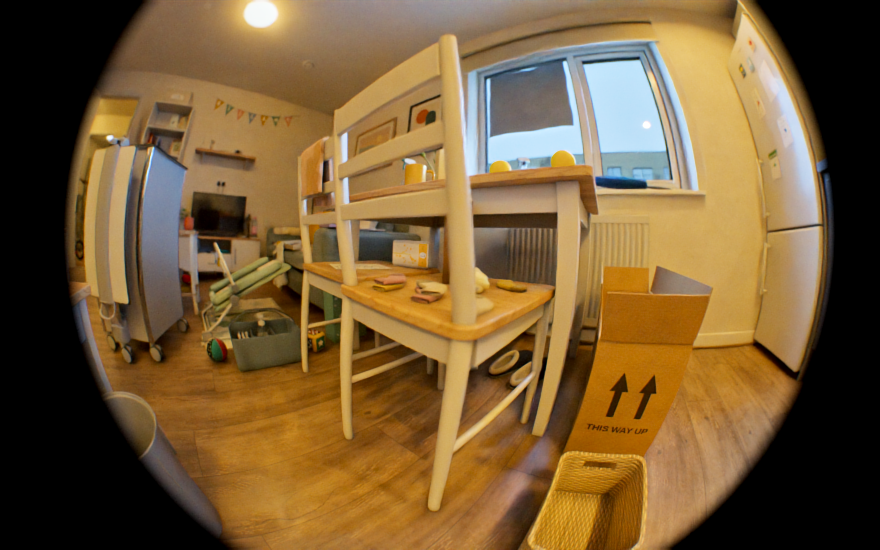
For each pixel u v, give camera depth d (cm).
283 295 178.5
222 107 176.8
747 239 57.4
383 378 83.0
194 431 20.3
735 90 49.9
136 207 32.3
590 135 136.3
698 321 26.5
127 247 28.8
